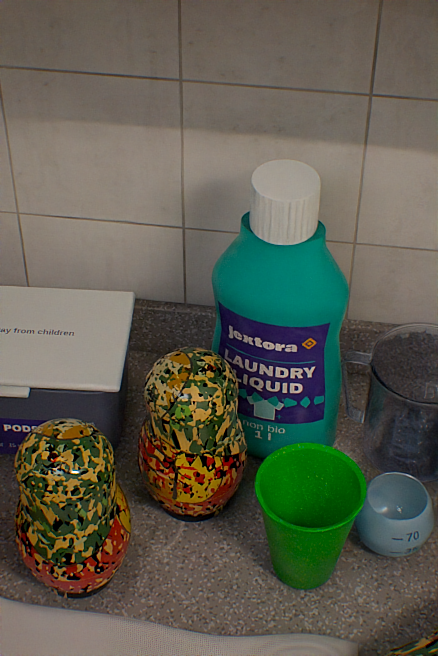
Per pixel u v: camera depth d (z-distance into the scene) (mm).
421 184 980
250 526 1002
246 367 980
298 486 950
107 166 1012
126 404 1101
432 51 894
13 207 1058
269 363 968
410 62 903
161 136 983
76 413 1003
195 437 917
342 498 936
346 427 1081
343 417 1089
